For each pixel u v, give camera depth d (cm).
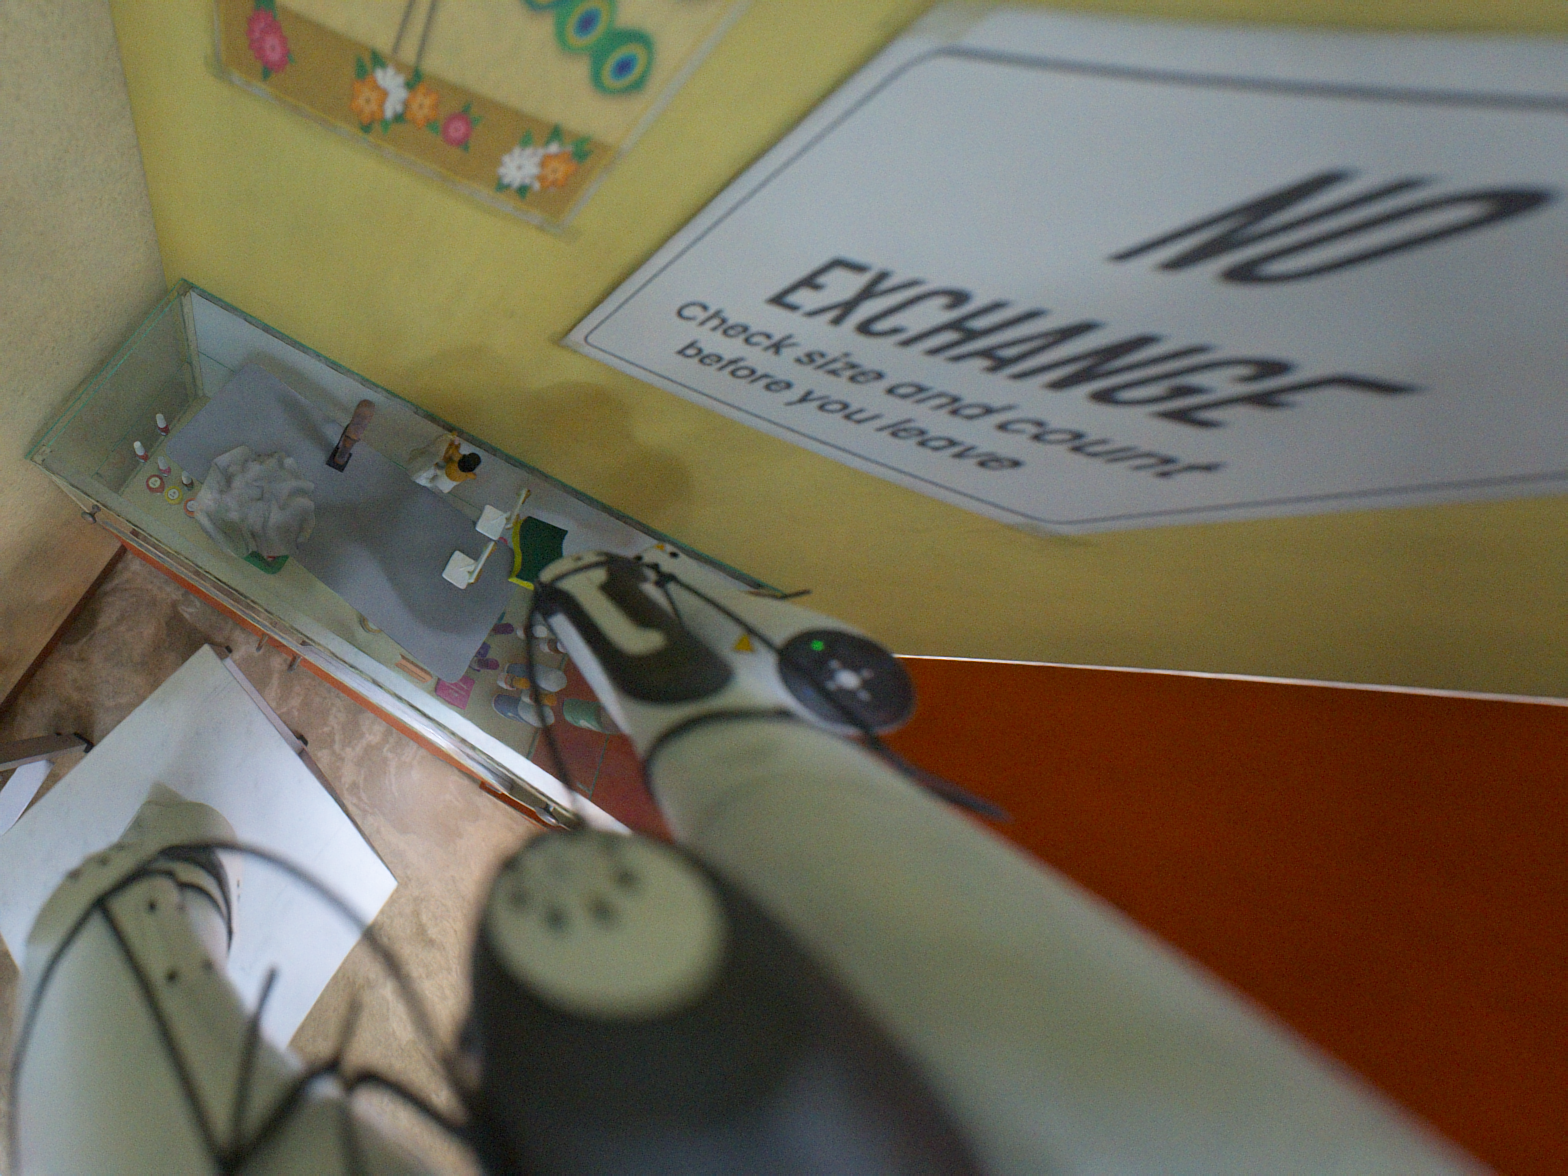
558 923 16.6
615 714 47.8
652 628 35.6
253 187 67.9
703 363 54.3
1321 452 42.7
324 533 78.0
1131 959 18.9
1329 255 35.8
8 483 89.2
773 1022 14.0
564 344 60.8
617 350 57.9
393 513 79.6
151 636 161.7
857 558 66.6
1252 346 39.4
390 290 69.2
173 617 164.0
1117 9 32.0
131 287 90.3
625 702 33.4
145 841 57.7
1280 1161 15.8
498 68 43.4
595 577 45.7
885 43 34.8
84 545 135.1
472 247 57.6
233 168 67.2
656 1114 13.7
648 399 61.8
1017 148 35.7
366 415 64.7
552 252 53.4
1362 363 38.8
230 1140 20.7
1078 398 44.4
